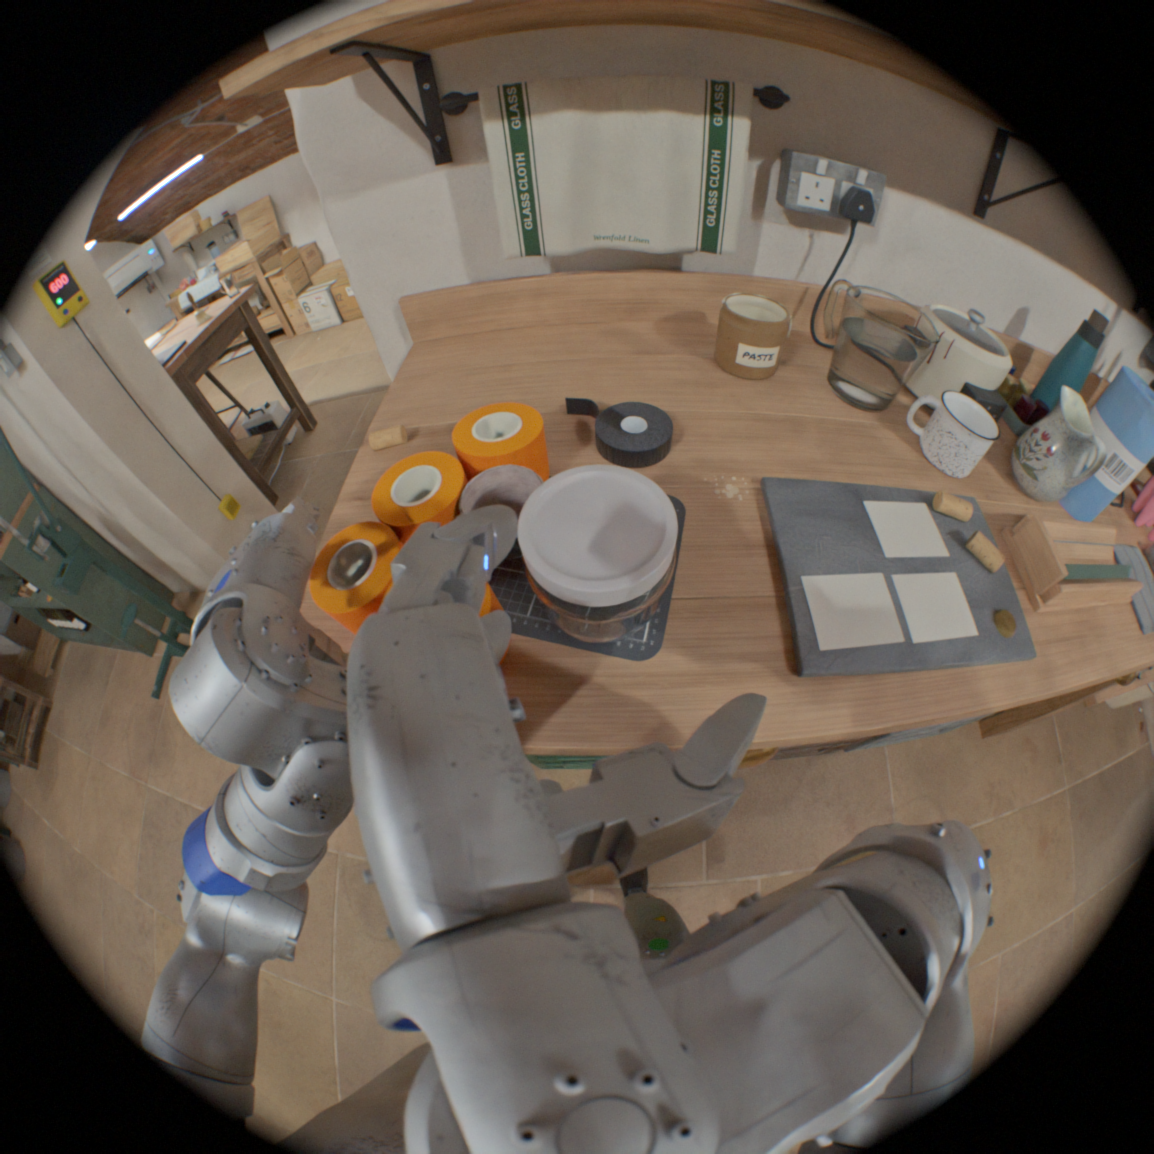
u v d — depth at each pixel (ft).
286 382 5.716
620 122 1.036
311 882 3.223
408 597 0.372
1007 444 1.470
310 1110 1.790
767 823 3.305
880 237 1.428
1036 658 0.966
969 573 1.113
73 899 2.596
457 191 1.451
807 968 0.164
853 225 1.288
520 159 1.182
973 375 1.280
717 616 1.172
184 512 3.637
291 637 0.514
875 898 0.258
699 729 0.400
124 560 4.146
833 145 1.088
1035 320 1.467
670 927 1.422
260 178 6.161
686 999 0.166
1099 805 2.442
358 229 1.557
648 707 1.066
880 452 1.450
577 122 1.034
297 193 6.849
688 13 0.542
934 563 1.145
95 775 3.669
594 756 3.064
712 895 3.048
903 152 0.995
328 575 1.081
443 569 0.423
